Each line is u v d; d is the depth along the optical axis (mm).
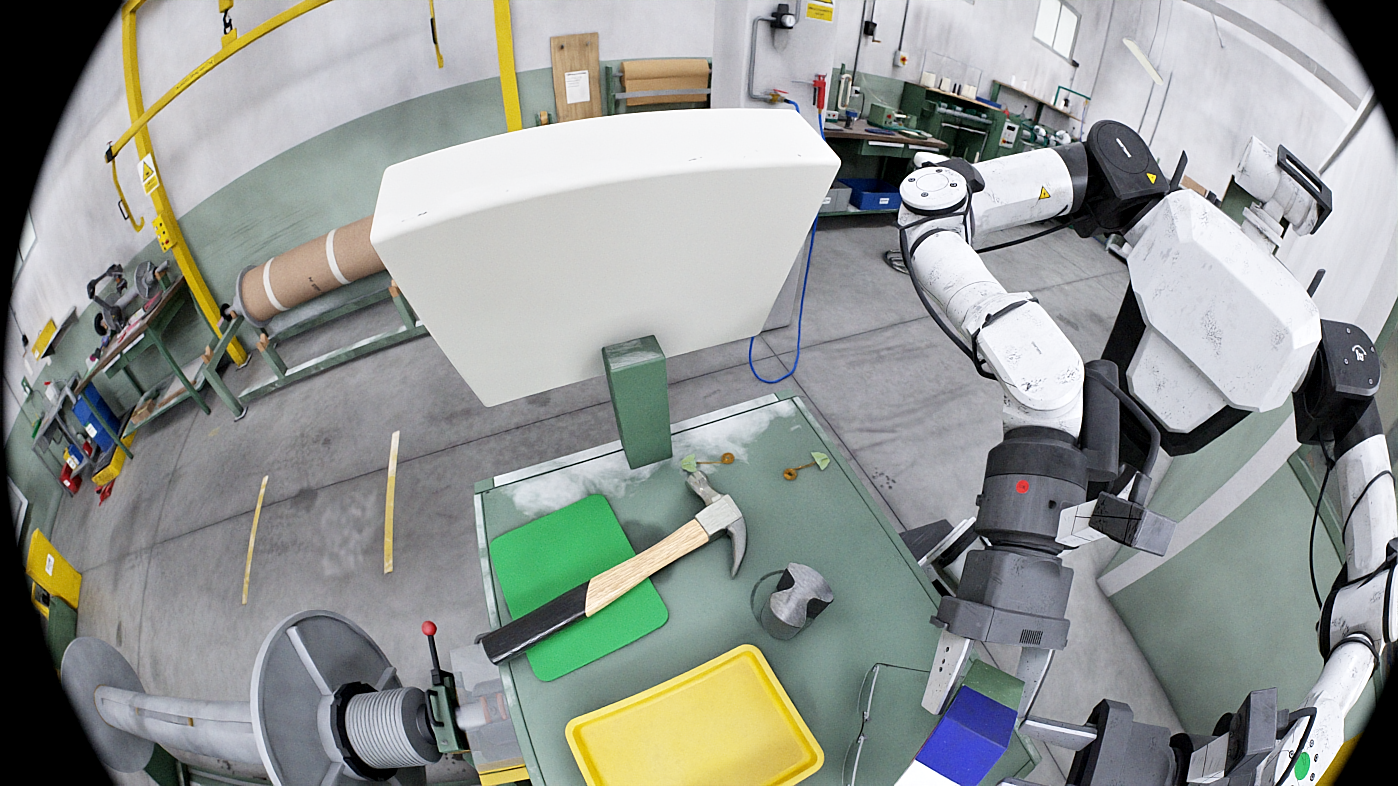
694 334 485
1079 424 247
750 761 310
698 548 472
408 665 987
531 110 2122
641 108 2418
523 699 334
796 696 359
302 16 884
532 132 255
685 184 276
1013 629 218
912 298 2605
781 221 353
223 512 1144
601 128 268
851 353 2162
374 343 1943
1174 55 2059
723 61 1302
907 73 2845
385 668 639
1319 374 135
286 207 1623
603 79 2169
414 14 1320
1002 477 266
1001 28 2636
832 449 580
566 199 247
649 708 342
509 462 1589
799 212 349
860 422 1835
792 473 546
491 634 353
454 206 215
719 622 413
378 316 2261
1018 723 314
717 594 435
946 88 2793
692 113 296
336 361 1866
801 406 633
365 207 1979
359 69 1369
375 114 1624
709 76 2383
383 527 1314
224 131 988
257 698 251
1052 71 3177
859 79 2779
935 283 385
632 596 423
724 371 2014
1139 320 345
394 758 393
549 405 1811
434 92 1739
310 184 1644
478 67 1766
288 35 907
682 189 279
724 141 284
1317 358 138
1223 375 246
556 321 360
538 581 423
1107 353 418
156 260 1015
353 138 1640
